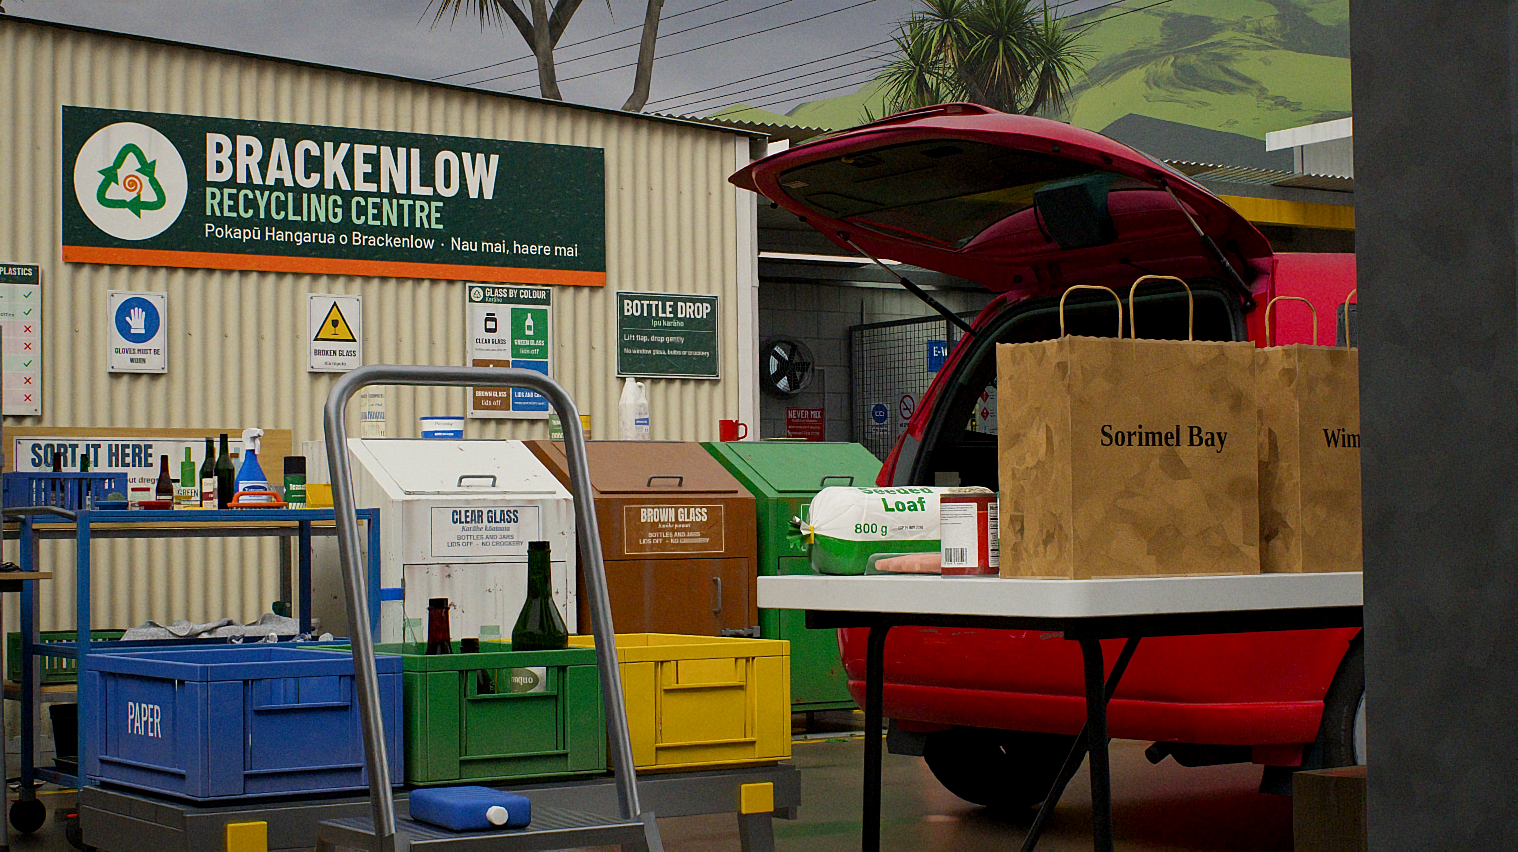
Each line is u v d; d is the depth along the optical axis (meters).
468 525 9.247
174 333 10.041
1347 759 6.007
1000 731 7.452
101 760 3.313
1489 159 1.017
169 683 3.132
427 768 3.203
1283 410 3.361
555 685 3.310
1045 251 6.896
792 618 9.999
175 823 3.055
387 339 10.544
